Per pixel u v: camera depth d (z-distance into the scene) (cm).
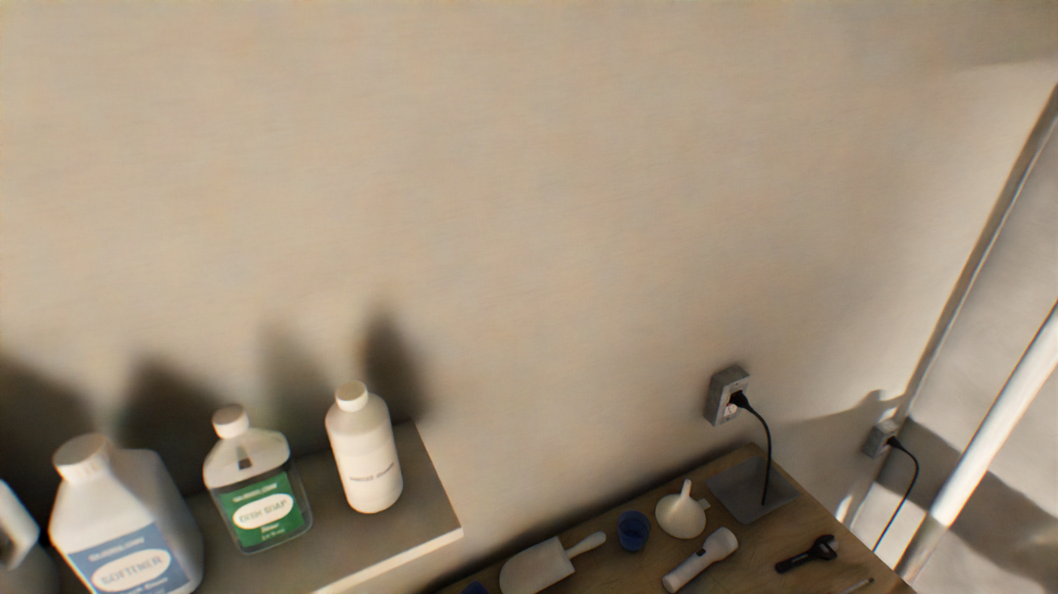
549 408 96.2
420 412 83.3
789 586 104.2
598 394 100.4
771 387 128.3
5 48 44.7
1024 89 114.7
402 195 65.5
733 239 96.4
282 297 64.9
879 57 90.7
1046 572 153.8
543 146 70.7
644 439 114.6
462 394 85.3
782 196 96.8
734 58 77.5
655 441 116.9
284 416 72.9
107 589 56.3
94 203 52.2
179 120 52.0
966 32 97.5
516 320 83.0
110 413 62.4
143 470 56.3
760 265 103.6
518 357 86.9
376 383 77.0
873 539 201.5
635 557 109.2
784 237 102.8
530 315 83.7
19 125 47.2
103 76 48.0
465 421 88.5
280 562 64.7
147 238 55.6
